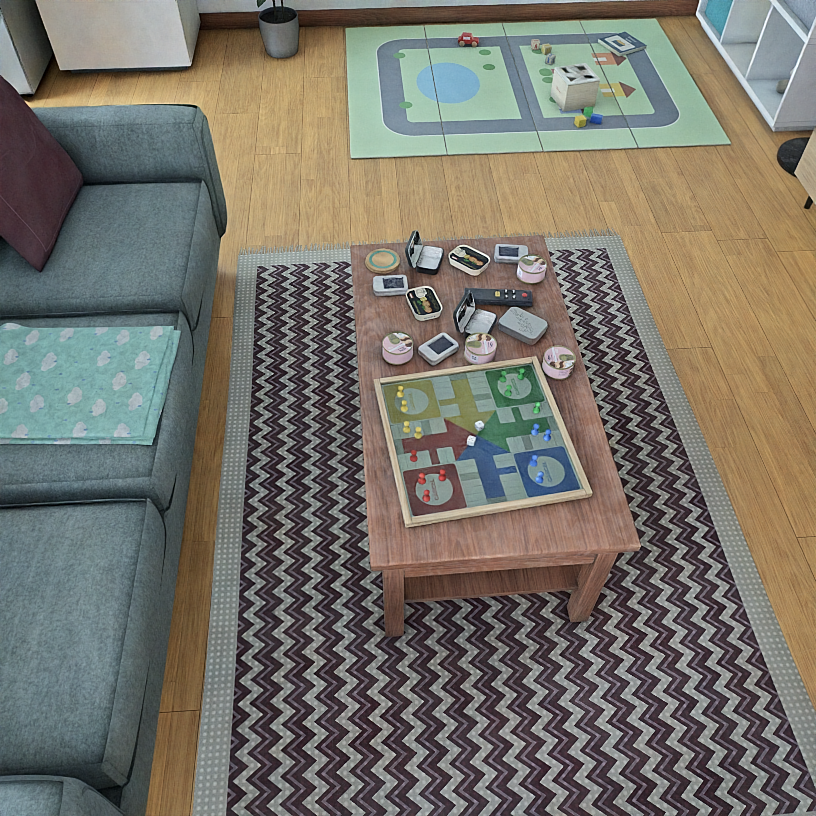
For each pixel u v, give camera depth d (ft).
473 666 5.938
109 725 4.298
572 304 8.514
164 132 7.308
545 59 11.874
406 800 5.340
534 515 5.208
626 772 5.454
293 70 11.841
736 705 5.750
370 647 6.033
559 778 5.430
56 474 5.344
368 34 12.530
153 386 5.736
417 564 5.002
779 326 8.310
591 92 10.907
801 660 5.979
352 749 5.552
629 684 5.850
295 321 8.339
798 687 5.837
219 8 12.486
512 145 10.475
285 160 10.299
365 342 6.239
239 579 6.401
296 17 11.754
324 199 9.749
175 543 5.858
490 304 6.501
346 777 5.433
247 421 7.464
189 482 7.025
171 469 5.587
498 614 6.207
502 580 5.877
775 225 9.420
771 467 7.135
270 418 7.488
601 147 10.446
